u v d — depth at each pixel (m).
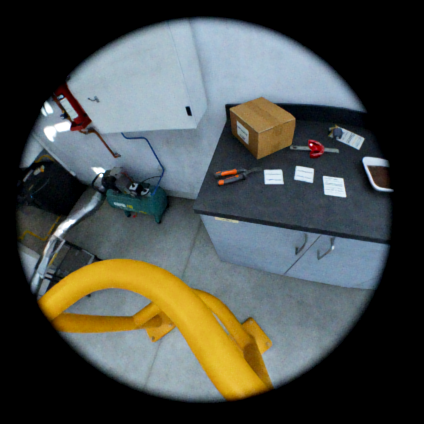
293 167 0.642
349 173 0.572
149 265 0.421
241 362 0.280
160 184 1.772
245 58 0.650
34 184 1.744
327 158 0.630
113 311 1.363
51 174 1.878
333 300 1.069
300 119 0.783
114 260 0.444
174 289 0.365
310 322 1.038
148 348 1.160
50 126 1.427
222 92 0.813
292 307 1.117
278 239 0.695
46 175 1.819
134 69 0.614
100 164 1.787
